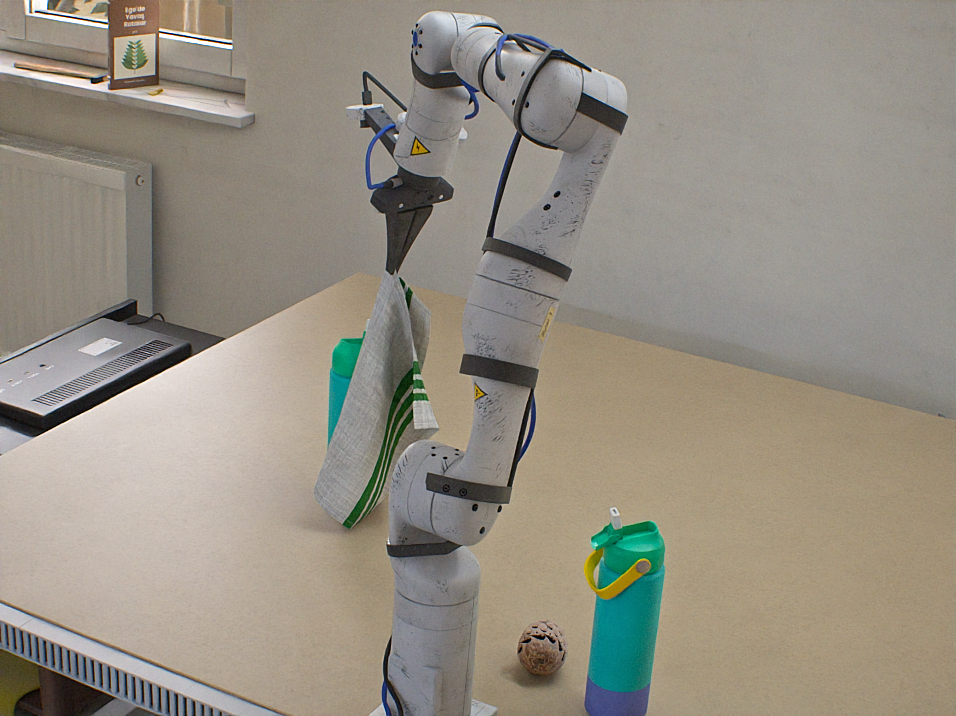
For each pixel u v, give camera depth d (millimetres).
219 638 2041
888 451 2663
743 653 2085
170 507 2341
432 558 1799
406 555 1785
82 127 4135
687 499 2466
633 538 1854
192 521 2308
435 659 1815
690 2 3303
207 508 2346
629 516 2406
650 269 3535
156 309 4209
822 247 3340
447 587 1782
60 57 4254
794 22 3217
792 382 2899
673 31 3340
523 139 3576
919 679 2049
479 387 1734
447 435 2616
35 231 4148
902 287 3288
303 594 2151
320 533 2302
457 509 1728
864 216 3278
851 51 3183
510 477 1796
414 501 1751
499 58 1800
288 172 3886
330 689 1957
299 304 3089
